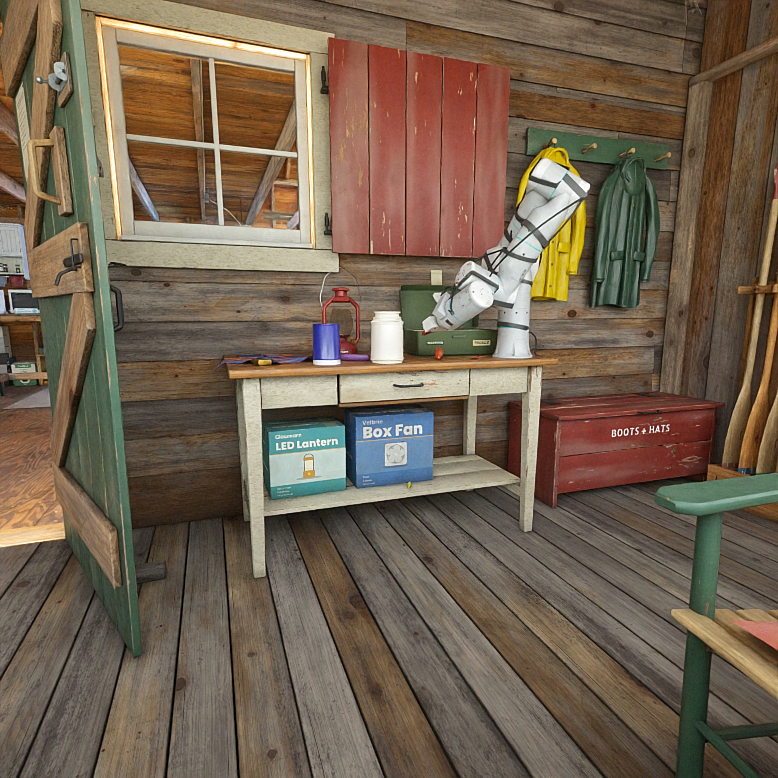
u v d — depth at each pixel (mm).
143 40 1930
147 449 2146
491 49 2379
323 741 1100
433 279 2364
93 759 1065
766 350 2350
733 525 2204
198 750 1081
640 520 2252
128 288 2030
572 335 2786
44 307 1800
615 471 2478
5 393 5771
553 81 2506
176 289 2088
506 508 2384
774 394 2436
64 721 1162
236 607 1592
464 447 2586
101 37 1874
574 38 2511
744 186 2585
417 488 2063
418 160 2215
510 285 1713
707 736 827
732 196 2644
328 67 2047
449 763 1048
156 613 1565
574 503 2448
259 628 1487
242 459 2186
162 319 2083
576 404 2575
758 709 1197
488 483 2136
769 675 685
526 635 1454
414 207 2242
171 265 2042
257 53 2064
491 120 2294
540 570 1816
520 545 2009
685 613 820
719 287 2732
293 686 1260
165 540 2060
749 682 1282
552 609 1580
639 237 2687
